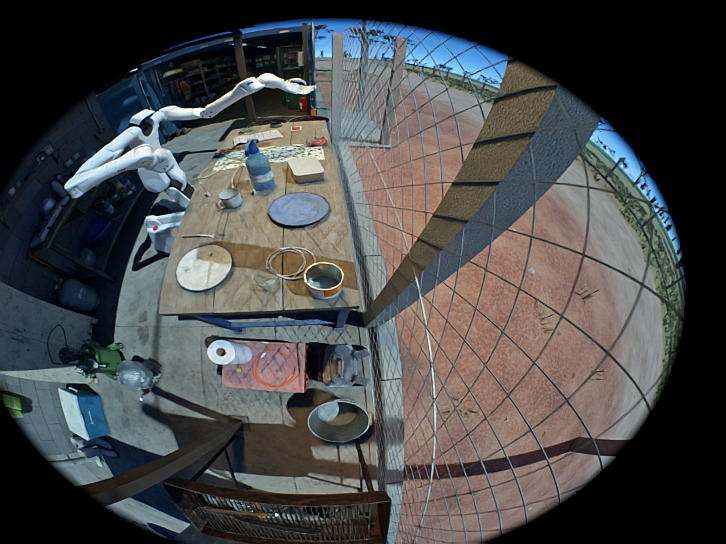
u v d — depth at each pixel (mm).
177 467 476
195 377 1343
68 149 714
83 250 1364
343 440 1003
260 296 770
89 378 1155
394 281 768
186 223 895
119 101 1045
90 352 986
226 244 847
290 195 914
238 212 907
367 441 1197
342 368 952
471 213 302
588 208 105
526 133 127
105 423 1084
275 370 1109
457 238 374
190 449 637
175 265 816
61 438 552
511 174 196
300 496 516
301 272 801
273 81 550
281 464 1120
